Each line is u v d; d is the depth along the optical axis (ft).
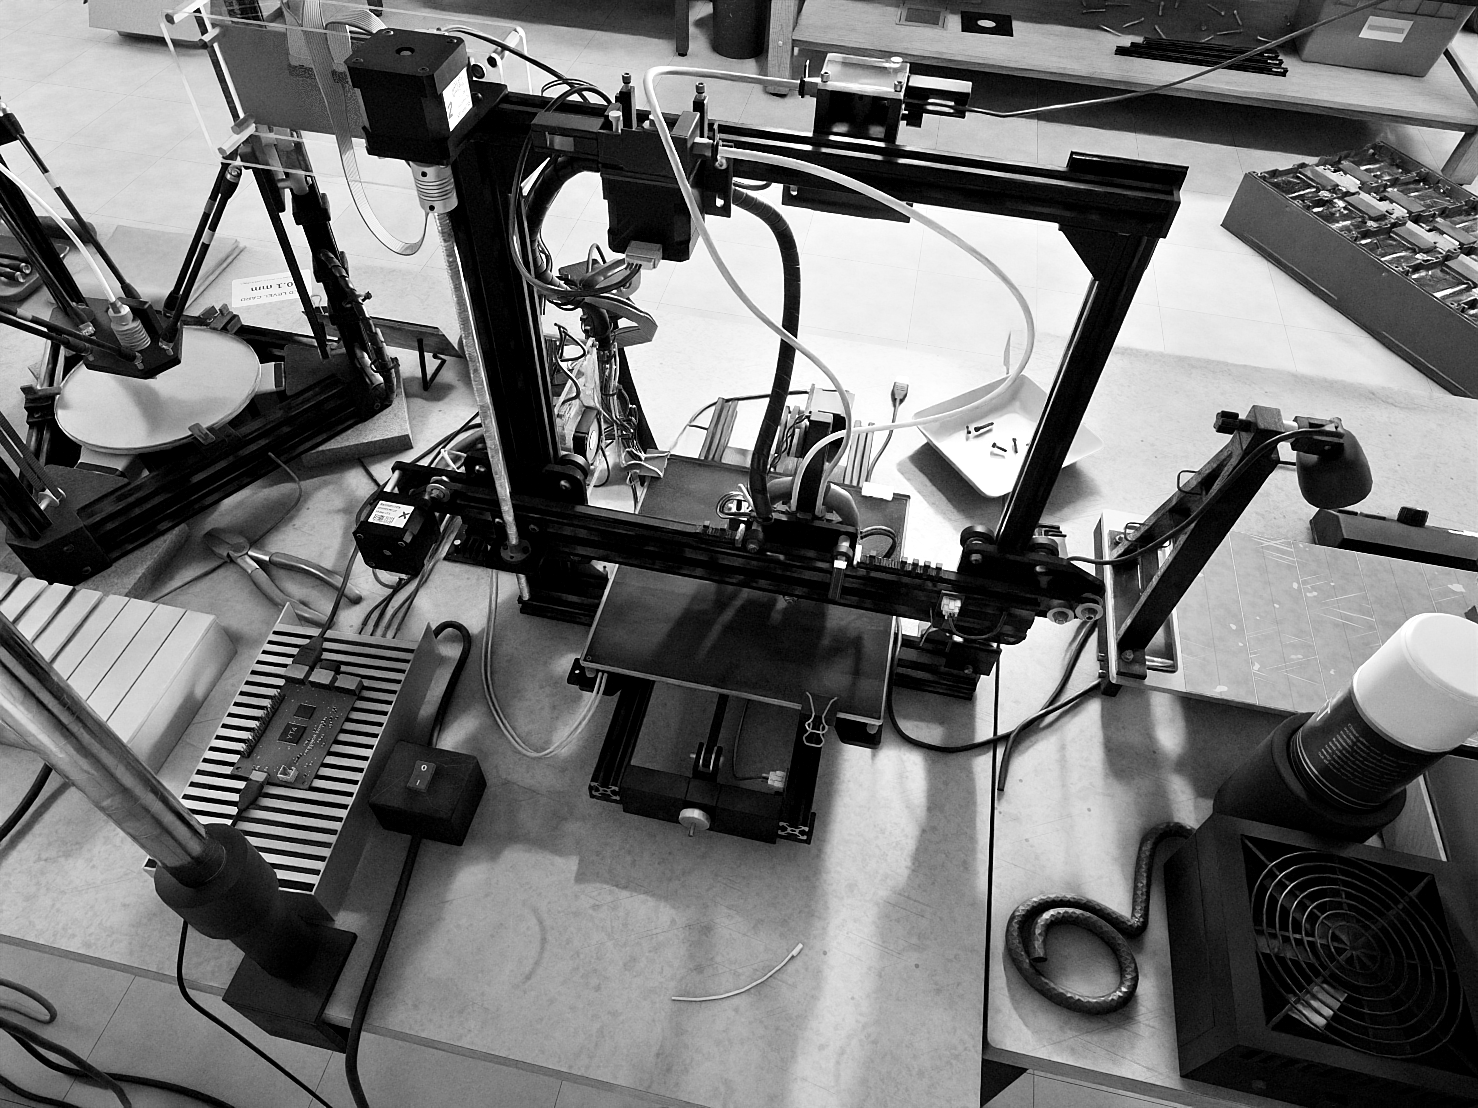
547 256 2.087
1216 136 9.831
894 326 7.562
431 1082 4.054
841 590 2.224
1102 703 2.524
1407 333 7.445
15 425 3.035
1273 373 3.447
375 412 3.029
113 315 2.595
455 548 2.773
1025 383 3.245
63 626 2.362
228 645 2.478
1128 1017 2.026
